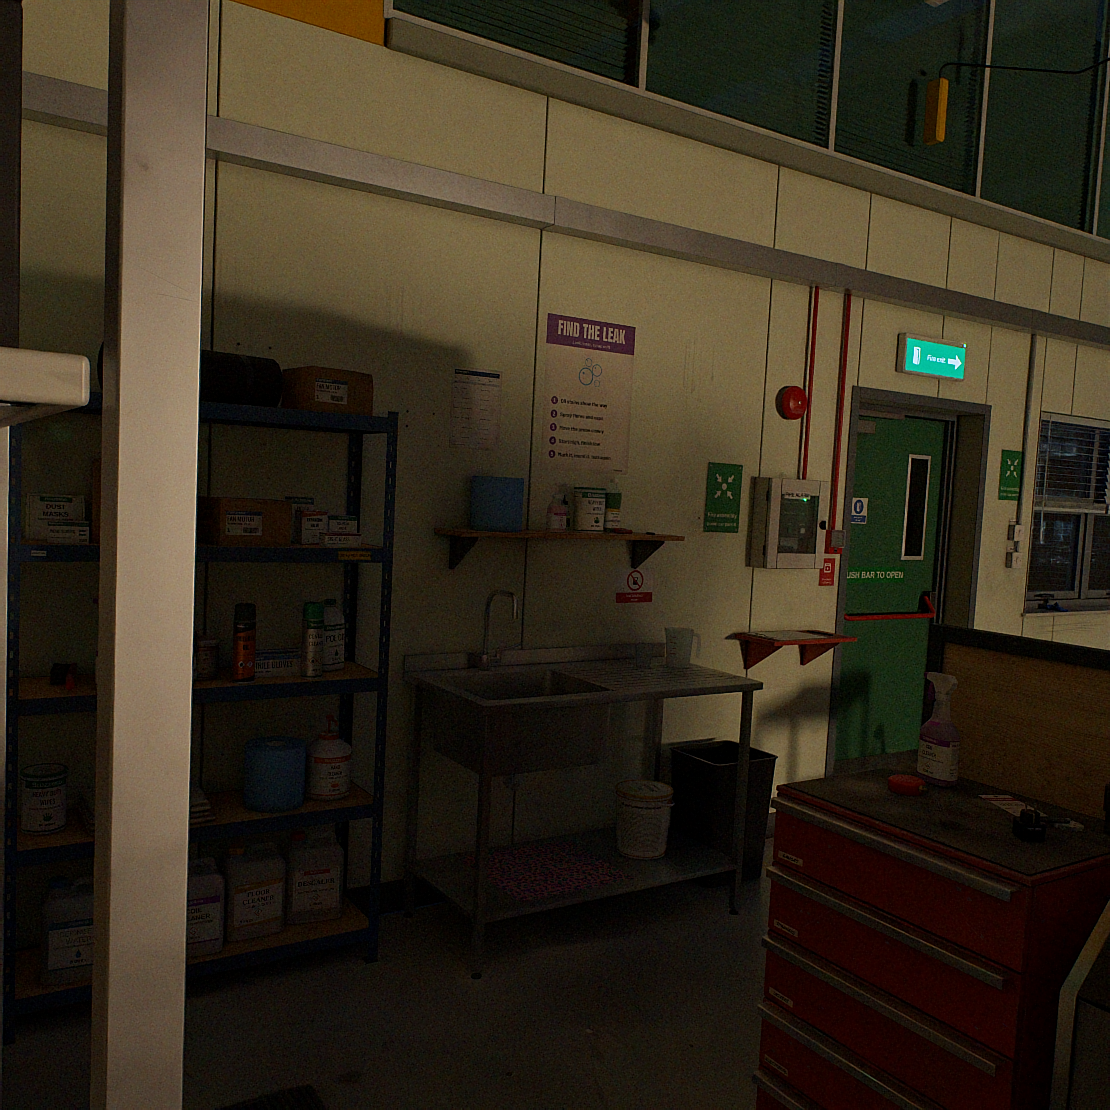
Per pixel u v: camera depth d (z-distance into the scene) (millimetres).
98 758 543
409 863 3685
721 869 3812
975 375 5297
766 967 2406
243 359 3079
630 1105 2634
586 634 4098
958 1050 1936
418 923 3659
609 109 3895
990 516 5474
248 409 2971
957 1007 1974
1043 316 5404
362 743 3611
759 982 3340
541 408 3890
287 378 3225
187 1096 2579
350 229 3422
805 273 4437
